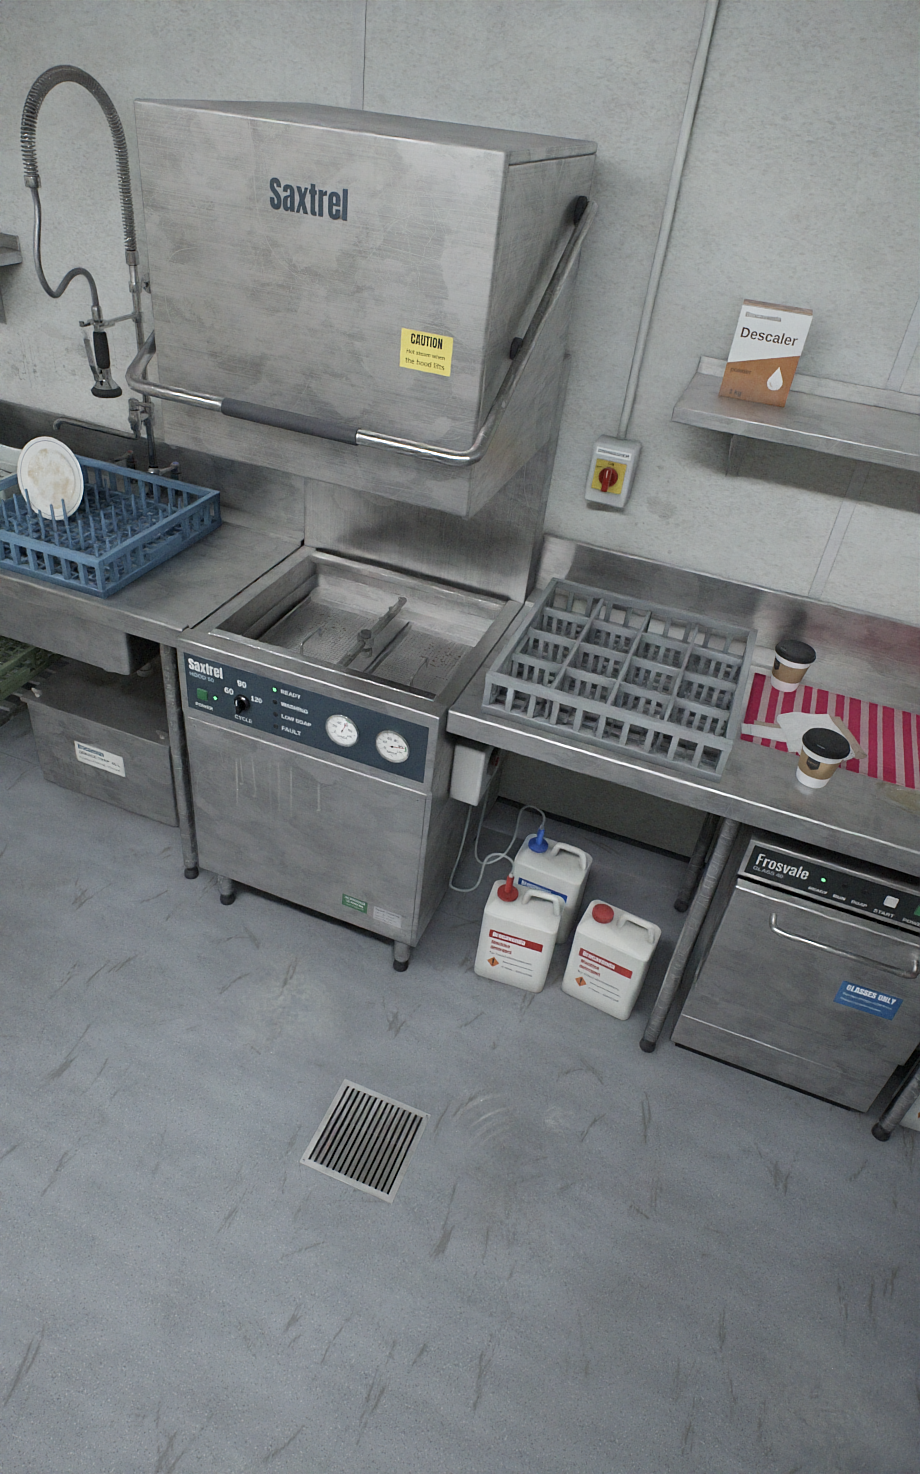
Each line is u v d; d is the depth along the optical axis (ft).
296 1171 6.356
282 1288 5.748
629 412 6.645
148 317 7.746
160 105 4.649
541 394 6.073
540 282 5.296
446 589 7.595
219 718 6.799
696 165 5.757
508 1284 5.894
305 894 7.573
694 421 5.643
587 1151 6.682
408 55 6.013
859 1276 6.147
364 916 7.443
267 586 7.354
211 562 7.583
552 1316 5.767
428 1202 6.271
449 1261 5.974
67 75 6.156
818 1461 5.281
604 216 6.095
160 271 5.136
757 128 5.545
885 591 6.727
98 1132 6.445
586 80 5.731
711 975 6.650
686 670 6.353
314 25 6.120
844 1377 5.646
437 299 4.659
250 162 4.636
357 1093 6.923
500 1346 5.603
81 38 6.721
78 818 8.975
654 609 7.017
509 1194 6.370
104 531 7.619
